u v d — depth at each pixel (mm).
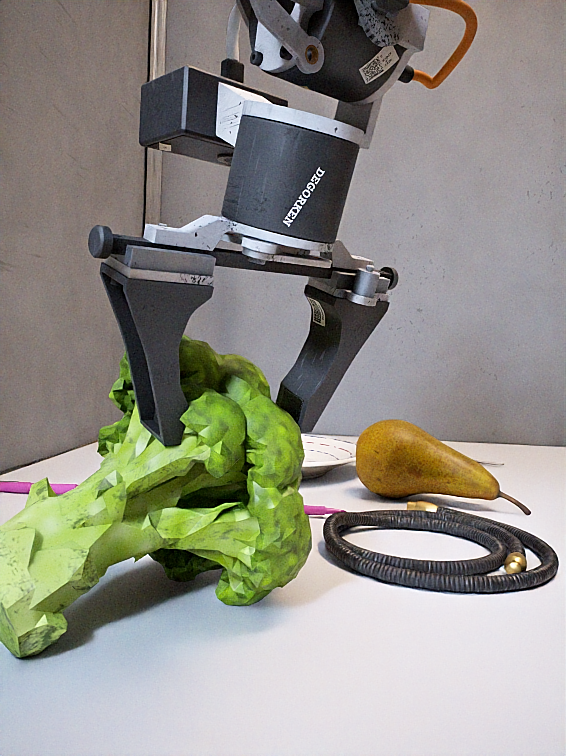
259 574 313
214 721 239
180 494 324
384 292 359
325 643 307
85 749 220
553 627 335
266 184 279
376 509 577
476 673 283
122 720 237
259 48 278
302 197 280
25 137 704
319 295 344
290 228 283
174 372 290
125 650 292
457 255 1062
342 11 253
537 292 1051
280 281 1095
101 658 284
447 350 1069
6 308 681
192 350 326
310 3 250
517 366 1060
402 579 384
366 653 298
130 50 1004
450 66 316
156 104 331
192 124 315
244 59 1087
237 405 312
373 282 332
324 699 257
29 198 717
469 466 587
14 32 674
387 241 1075
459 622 337
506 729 241
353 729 237
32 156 719
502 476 764
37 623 272
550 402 1057
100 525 296
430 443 601
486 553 459
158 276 267
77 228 840
